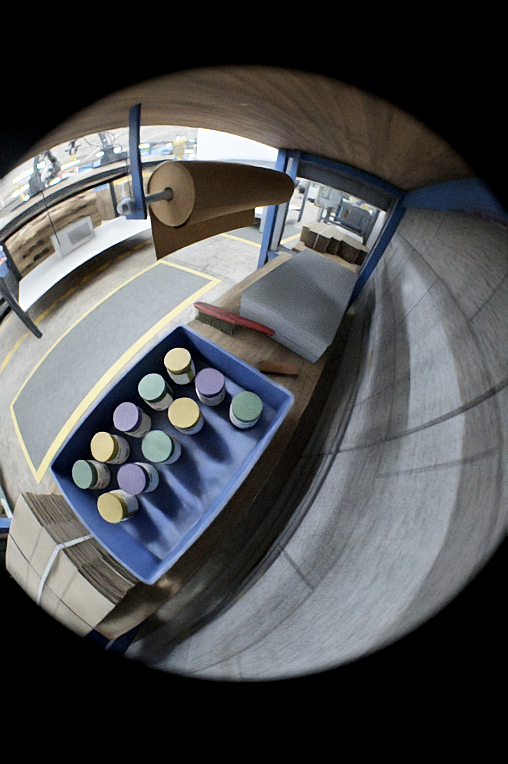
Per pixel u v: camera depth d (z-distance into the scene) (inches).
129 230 40.05
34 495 6.03
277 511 17.43
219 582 12.35
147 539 10.63
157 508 12.42
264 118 5.04
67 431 20.34
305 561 7.40
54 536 4.56
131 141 3.53
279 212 33.53
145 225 41.86
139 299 35.50
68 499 7.91
